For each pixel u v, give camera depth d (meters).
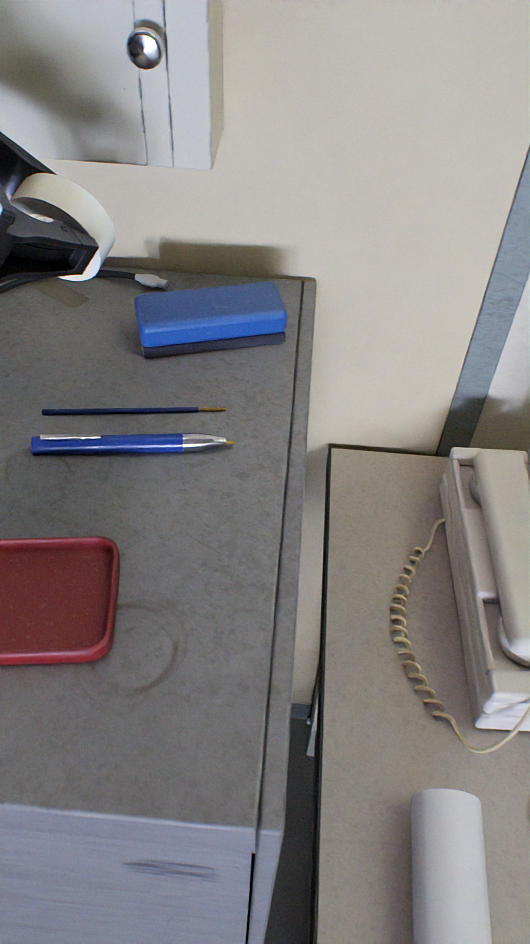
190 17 0.428
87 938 0.616
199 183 0.576
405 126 0.531
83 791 0.342
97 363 0.546
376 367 0.698
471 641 0.594
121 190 0.586
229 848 0.363
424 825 0.490
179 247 0.620
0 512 0.450
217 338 0.550
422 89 0.511
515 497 0.620
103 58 0.449
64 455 0.483
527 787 0.547
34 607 0.402
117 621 0.403
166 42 0.440
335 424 0.759
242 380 0.538
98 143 0.489
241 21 0.489
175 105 0.466
